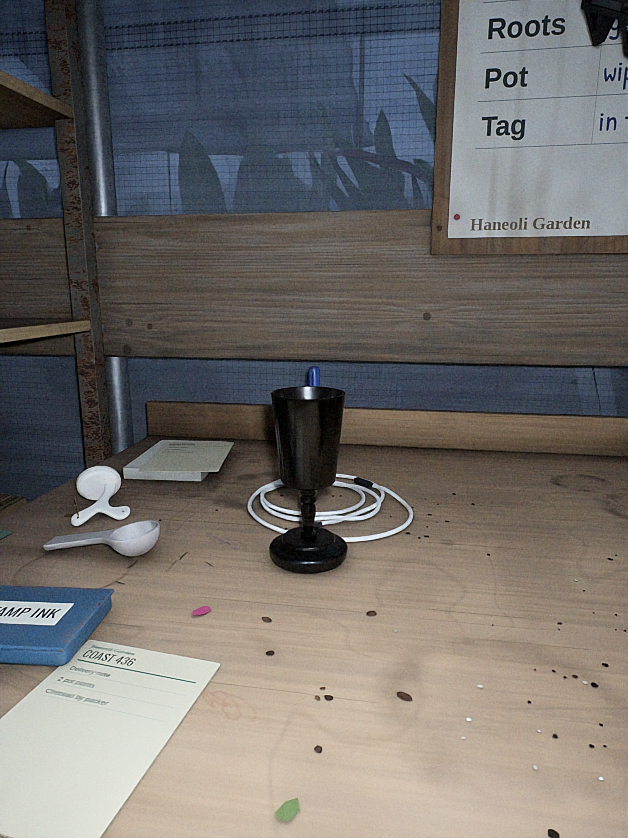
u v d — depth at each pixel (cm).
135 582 52.0
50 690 38.0
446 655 41.7
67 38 87.8
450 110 86.9
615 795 30.2
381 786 30.8
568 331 91.9
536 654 41.8
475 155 87.6
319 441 51.1
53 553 57.7
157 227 99.5
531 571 53.9
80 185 92.5
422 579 52.5
